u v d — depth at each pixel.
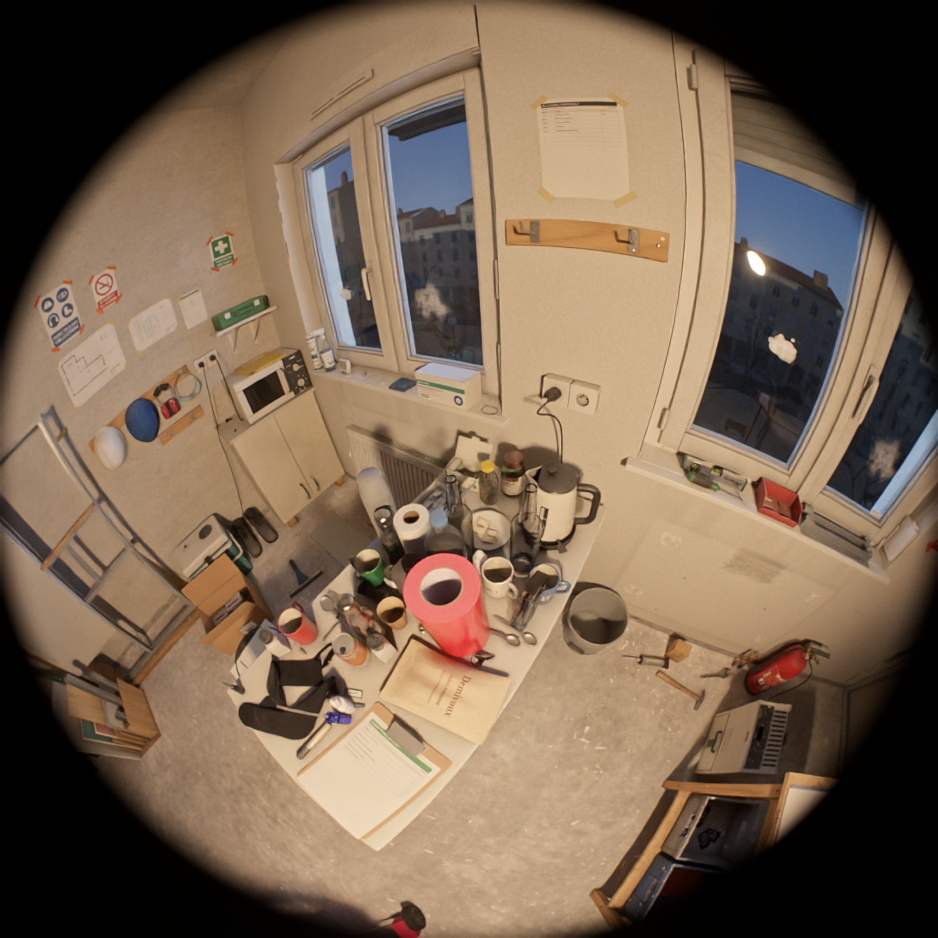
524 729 1.003
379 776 0.427
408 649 0.662
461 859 0.507
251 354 1.574
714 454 0.746
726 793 0.306
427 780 0.426
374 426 1.607
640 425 0.779
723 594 0.888
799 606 0.644
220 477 1.642
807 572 0.582
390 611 0.734
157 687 0.889
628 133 0.317
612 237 0.511
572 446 0.965
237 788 0.604
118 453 0.875
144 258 0.688
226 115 0.485
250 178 0.895
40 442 0.424
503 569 0.795
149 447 1.141
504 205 0.602
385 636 0.705
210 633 1.021
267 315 1.558
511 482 0.984
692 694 0.937
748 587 0.793
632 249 0.502
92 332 0.588
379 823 0.328
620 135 0.330
